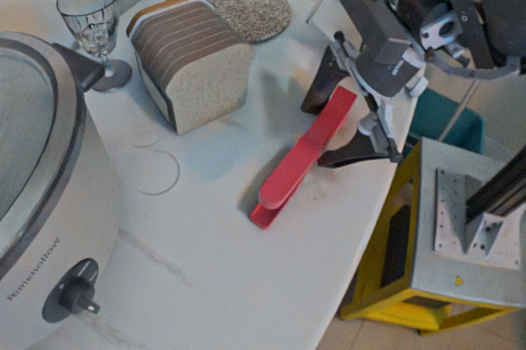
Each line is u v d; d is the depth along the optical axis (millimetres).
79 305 250
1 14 441
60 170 216
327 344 859
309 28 581
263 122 458
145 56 399
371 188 393
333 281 327
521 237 565
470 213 592
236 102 461
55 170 212
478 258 546
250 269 340
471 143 1093
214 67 388
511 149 1086
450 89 1134
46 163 213
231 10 595
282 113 467
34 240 201
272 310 312
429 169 697
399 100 478
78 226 252
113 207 326
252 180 406
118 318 307
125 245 357
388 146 303
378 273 852
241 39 394
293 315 307
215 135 447
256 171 413
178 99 393
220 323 305
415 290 546
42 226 202
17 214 191
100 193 288
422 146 736
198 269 341
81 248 263
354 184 398
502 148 1108
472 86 925
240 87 442
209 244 358
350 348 844
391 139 307
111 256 349
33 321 234
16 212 191
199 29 397
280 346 288
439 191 650
